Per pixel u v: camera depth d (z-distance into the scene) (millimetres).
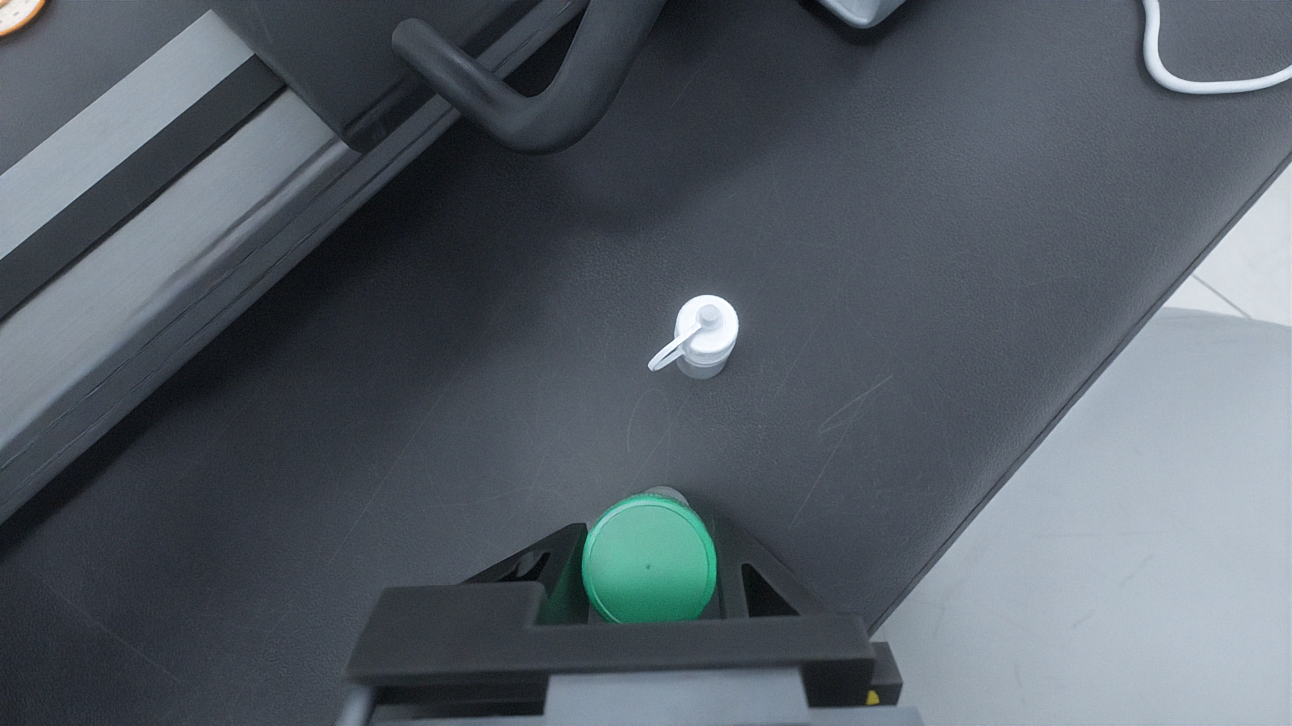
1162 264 253
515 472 251
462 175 286
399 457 257
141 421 270
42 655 248
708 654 83
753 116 281
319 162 233
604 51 158
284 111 238
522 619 91
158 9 323
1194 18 274
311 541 251
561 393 258
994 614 317
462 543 246
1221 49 270
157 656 244
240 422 267
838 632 84
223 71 245
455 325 269
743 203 271
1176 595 270
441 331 269
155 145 237
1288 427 287
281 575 249
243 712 236
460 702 90
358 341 272
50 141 243
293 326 276
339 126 211
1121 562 286
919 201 265
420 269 277
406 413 262
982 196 263
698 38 292
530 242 275
